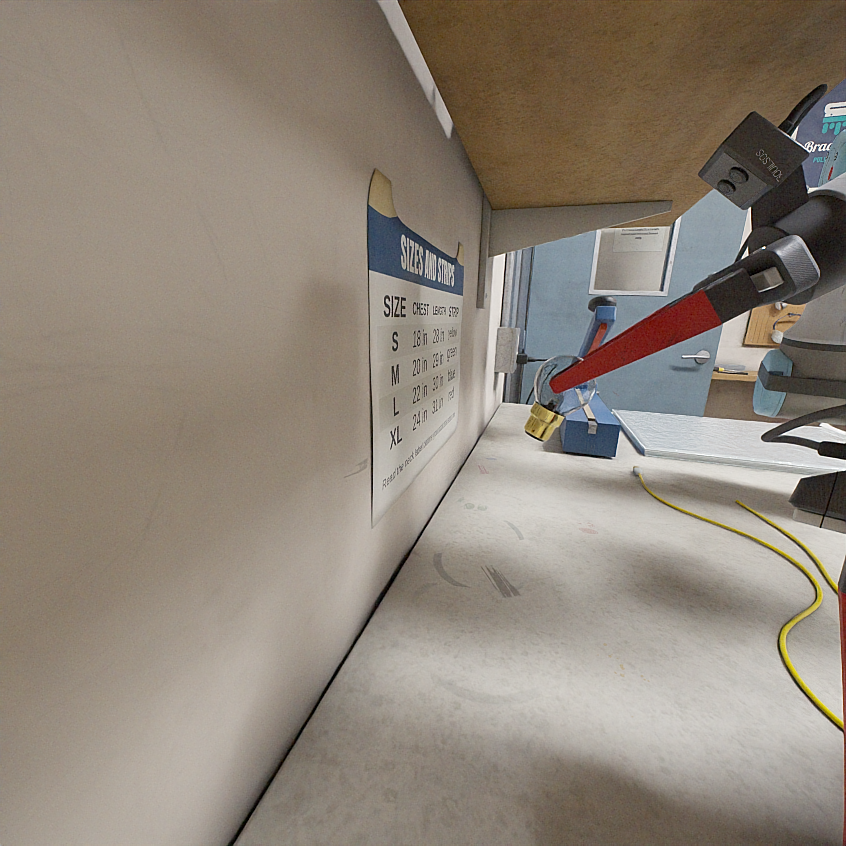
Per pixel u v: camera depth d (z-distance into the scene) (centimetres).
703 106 28.7
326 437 20.6
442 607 29.4
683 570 34.9
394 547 33.5
